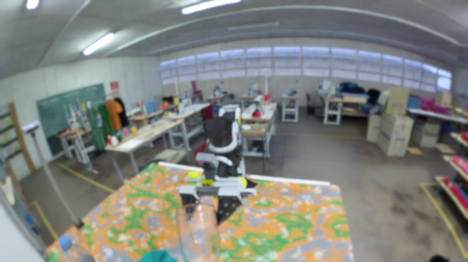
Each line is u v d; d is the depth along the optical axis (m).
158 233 0.646
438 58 3.435
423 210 1.245
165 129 2.352
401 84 5.000
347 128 4.129
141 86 7.190
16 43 0.949
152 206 0.810
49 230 1.281
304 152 3.080
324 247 0.527
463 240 0.541
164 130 2.332
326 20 3.458
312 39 5.682
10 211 0.261
